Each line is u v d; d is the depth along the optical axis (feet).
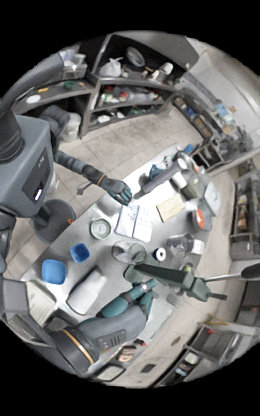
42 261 1.237
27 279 1.039
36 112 2.968
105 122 5.554
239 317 8.131
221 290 7.635
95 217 1.785
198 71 6.932
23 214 0.757
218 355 3.221
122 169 5.718
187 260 2.487
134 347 1.333
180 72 5.104
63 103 3.830
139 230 2.043
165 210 2.466
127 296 0.492
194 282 0.982
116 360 1.124
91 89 2.637
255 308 7.345
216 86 8.157
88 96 2.968
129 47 2.321
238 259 8.952
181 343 4.635
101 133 5.640
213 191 3.444
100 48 1.483
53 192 3.621
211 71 6.933
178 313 5.172
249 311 7.709
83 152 4.908
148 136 7.410
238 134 10.721
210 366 2.231
